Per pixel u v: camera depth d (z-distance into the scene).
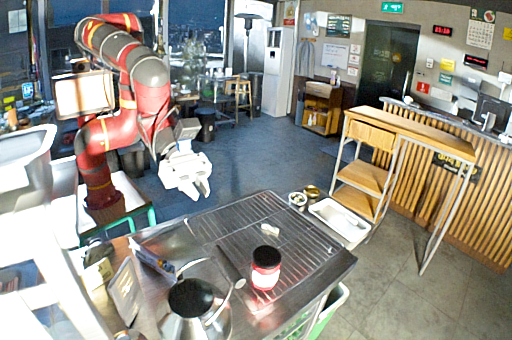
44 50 2.636
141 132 0.538
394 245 1.842
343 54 3.922
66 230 0.168
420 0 2.565
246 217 0.771
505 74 1.857
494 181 1.386
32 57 2.268
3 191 0.149
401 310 1.268
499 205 1.370
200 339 0.346
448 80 2.560
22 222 0.123
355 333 1.168
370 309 1.308
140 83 0.460
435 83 2.735
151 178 2.631
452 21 2.284
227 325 0.385
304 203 0.890
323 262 0.608
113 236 1.761
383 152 2.330
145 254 0.529
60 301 0.157
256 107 5.027
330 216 0.833
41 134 0.218
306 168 3.111
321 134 4.302
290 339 1.135
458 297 1.267
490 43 1.937
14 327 0.132
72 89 0.781
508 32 1.699
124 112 0.877
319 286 0.537
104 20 0.596
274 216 0.783
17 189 0.158
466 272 1.463
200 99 6.502
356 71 3.801
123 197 1.058
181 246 0.634
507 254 1.292
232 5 4.228
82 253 0.552
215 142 3.715
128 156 2.440
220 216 0.731
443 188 1.809
